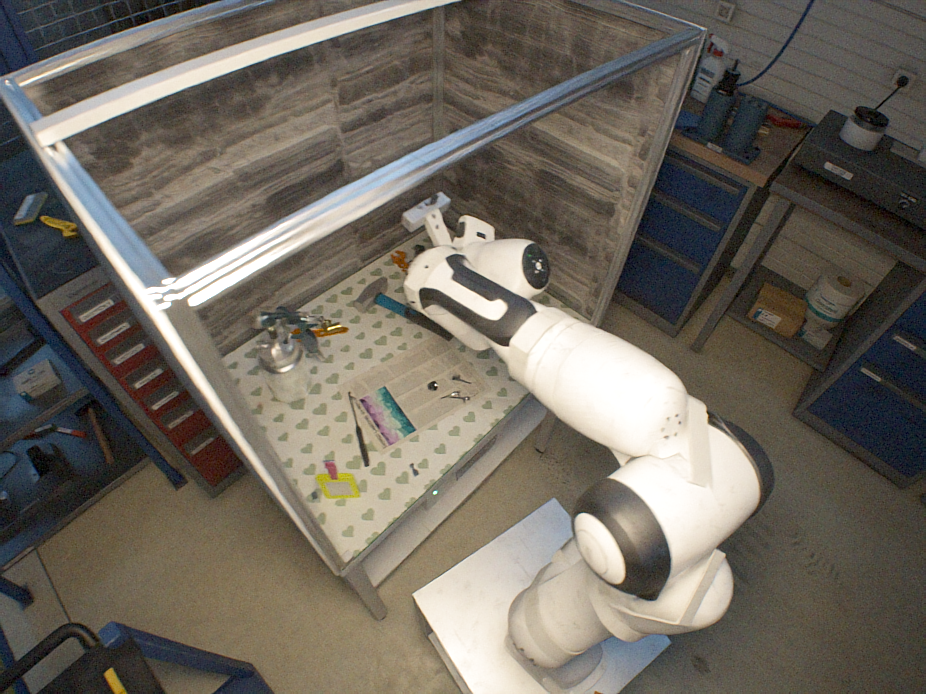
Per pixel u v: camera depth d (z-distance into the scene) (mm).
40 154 435
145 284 327
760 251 1687
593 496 434
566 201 1128
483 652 937
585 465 1807
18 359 1394
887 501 1732
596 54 871
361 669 1366
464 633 958
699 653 1415
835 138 1501
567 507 1705
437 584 1016
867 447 1786
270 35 582
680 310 2089
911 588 1524
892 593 1516
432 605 990
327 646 1400
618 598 518
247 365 1167
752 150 1565
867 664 1377
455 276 632
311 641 1405
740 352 2171
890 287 1682
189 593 1463
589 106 946
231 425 436
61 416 1672
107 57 651
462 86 1145
